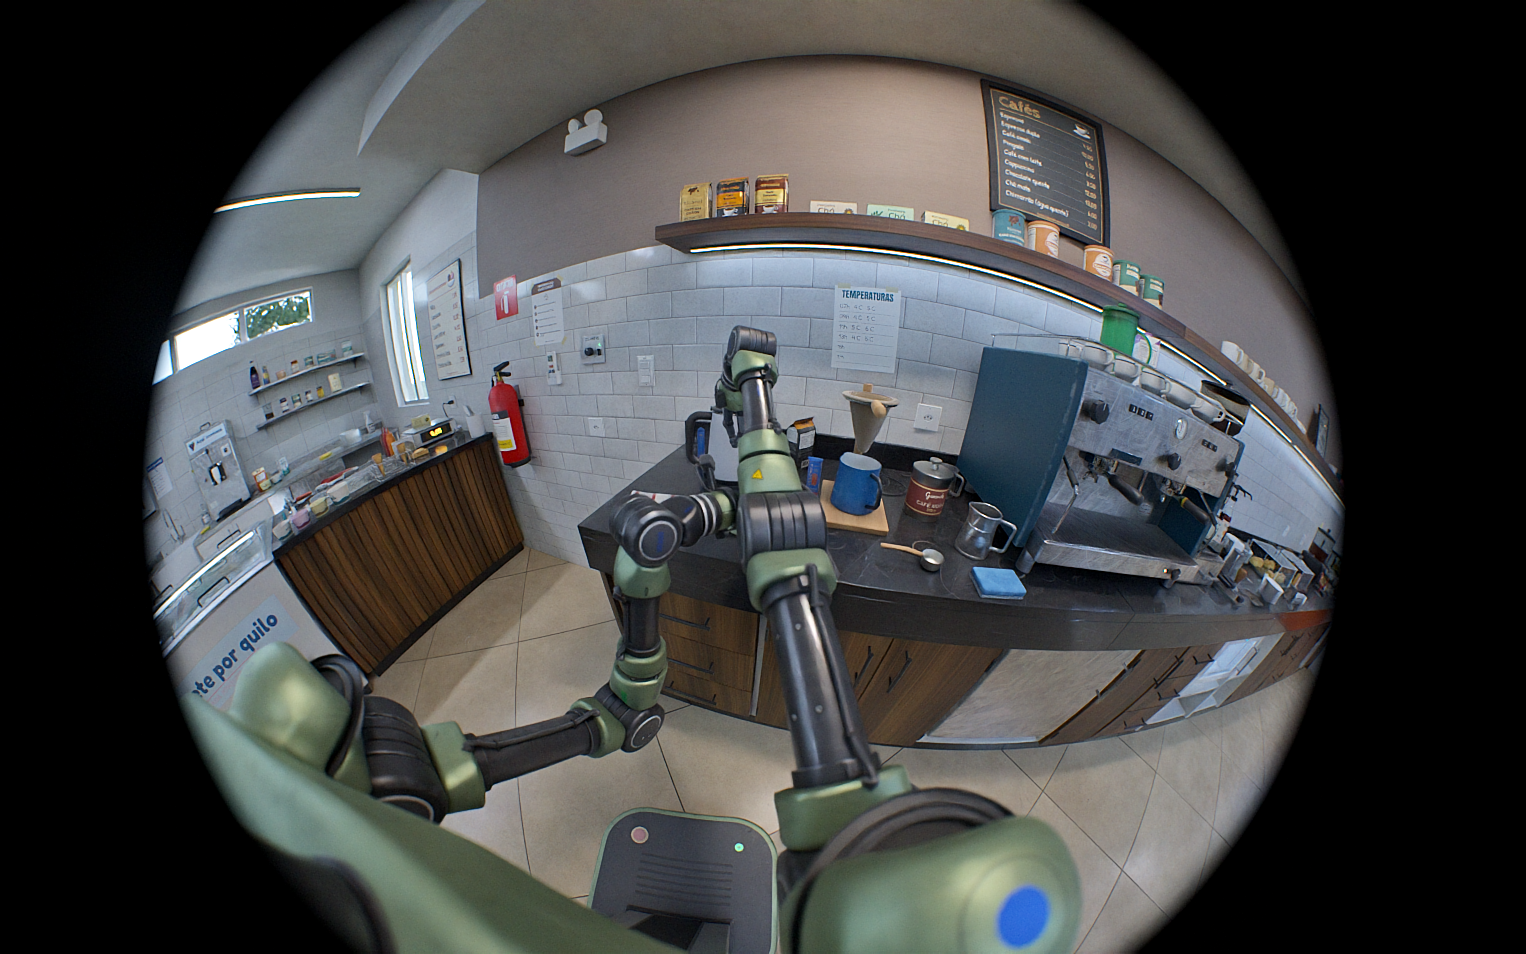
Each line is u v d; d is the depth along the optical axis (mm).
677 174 762
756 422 454
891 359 901
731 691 924
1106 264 410
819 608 272
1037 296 641
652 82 553
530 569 1814
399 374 1826
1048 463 451
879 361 915
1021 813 576
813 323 922
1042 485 468
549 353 1203
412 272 1204
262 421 802
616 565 377
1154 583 435
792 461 428
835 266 815
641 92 585
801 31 320
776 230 677
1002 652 589
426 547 1220
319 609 606
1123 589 448
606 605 1618
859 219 589
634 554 338
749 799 818
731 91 556
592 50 331
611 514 372
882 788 154
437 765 162
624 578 361
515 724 946
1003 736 730
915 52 307
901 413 972
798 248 817
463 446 1368
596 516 737
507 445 1357
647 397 1209
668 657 867
